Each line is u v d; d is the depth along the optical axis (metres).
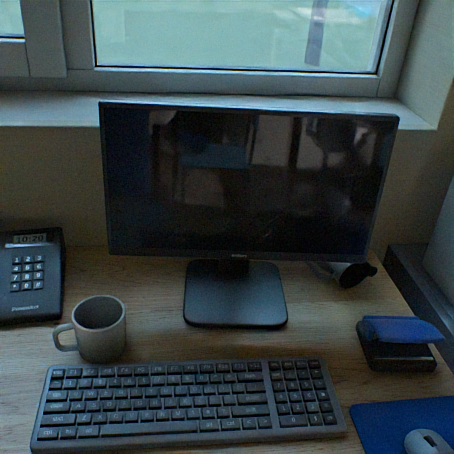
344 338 0.840
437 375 0.783
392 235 1.131
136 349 0.787
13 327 0.809
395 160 1.016
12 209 0.953
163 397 0.693
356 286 0.964
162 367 0.729
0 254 0.881
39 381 0.721
